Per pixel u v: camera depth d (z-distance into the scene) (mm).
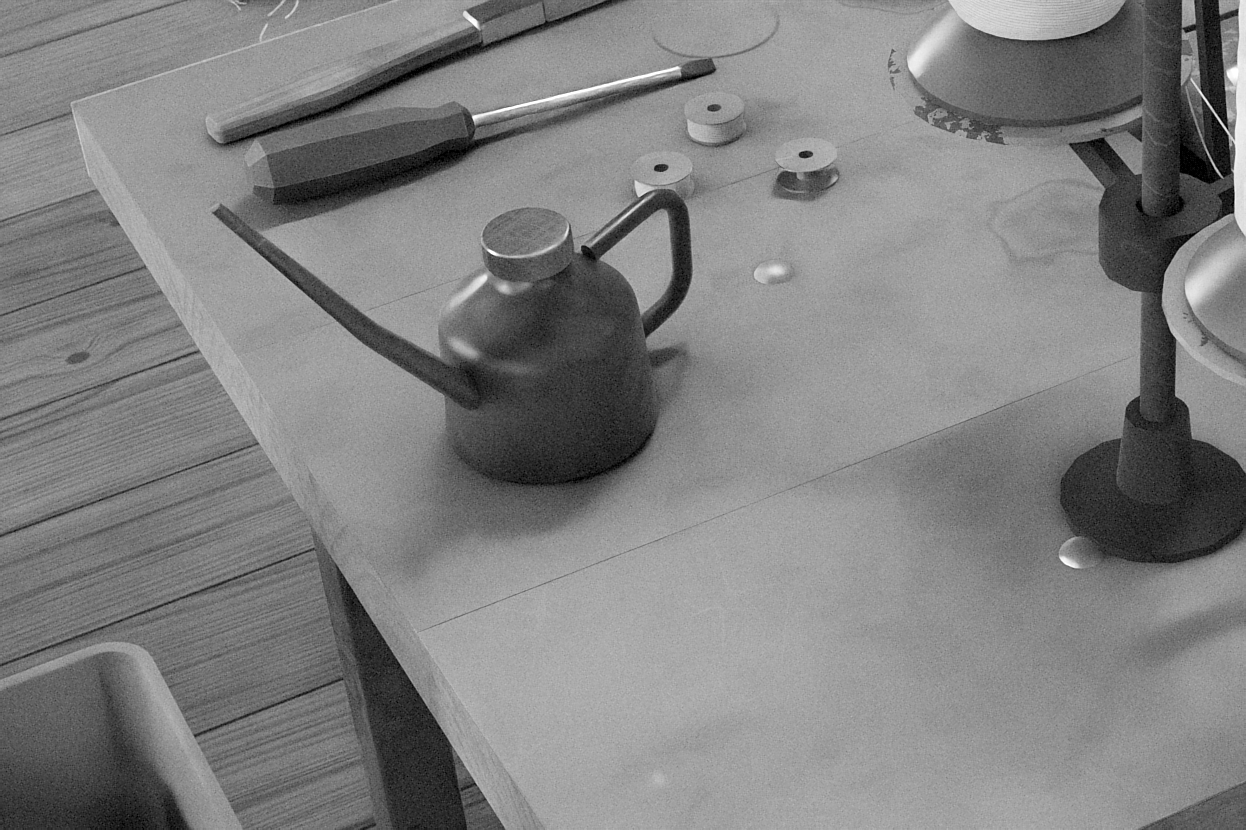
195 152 1252
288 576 2295
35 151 2866
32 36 3060
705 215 1172
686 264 1088
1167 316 862
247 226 917
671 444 1053
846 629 962
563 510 1028
